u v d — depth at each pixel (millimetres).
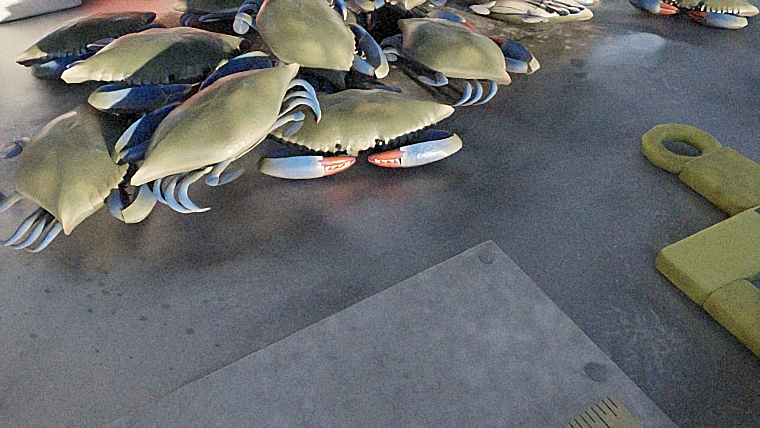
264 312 265
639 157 341
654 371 231
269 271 284
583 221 301
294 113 321
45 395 237
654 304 257
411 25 441
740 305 236
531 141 359
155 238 307
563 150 350
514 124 375
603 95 398
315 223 310
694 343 240
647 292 262
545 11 461
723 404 219
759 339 227
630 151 346
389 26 505
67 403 233
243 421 217
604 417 211
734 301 237
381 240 297
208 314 265
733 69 417
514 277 266
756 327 228
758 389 223
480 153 352
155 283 282
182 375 241
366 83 422
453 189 327
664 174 328
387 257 288
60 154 310
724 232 268
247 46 460
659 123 368
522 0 463
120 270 290
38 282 287
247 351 248
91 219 322
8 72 474
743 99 385
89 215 307
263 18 416
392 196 325
